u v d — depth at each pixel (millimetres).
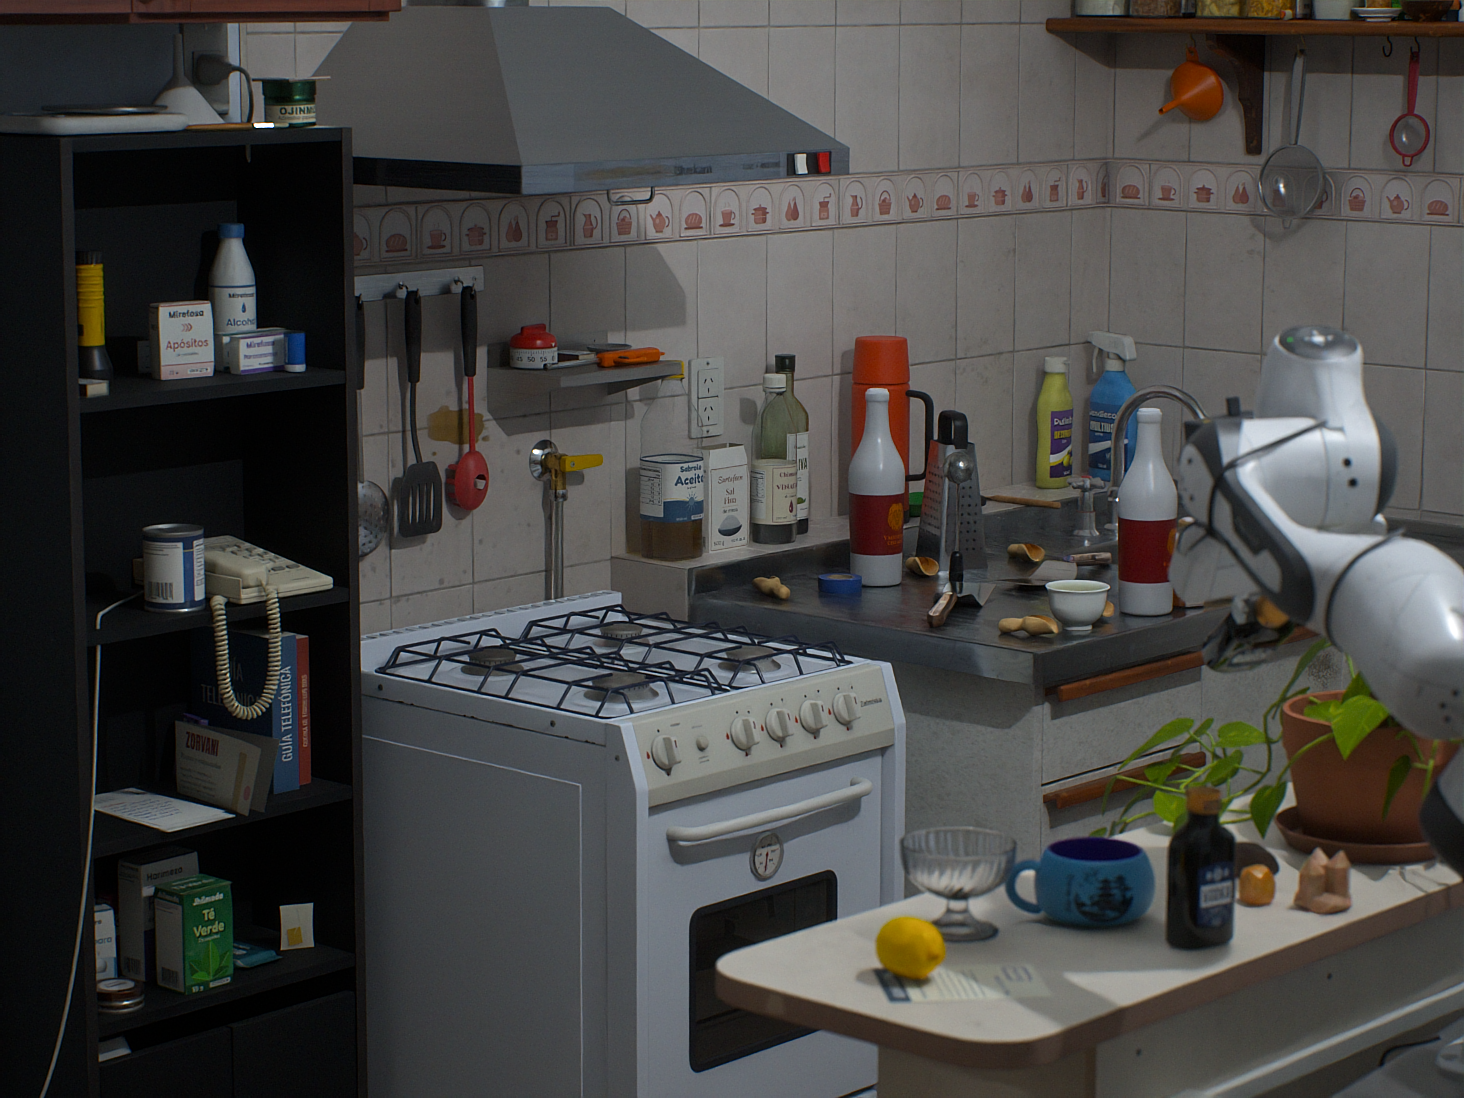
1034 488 5534
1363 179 5335
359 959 4308
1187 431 3144
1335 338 2909
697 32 4887
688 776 4115
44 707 3972
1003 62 5427
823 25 5092
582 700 4206
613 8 4753
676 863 4143
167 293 4216
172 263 4216
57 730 3960
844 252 5187
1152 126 5594
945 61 5317
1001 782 4489
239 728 4252
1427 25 5025
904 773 4427
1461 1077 2949
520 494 4725
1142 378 5669
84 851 3960
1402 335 5321
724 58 4936
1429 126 5244
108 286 4147
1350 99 5334
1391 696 2599
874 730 4375
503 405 4635
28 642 3978
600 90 4219
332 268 4173
